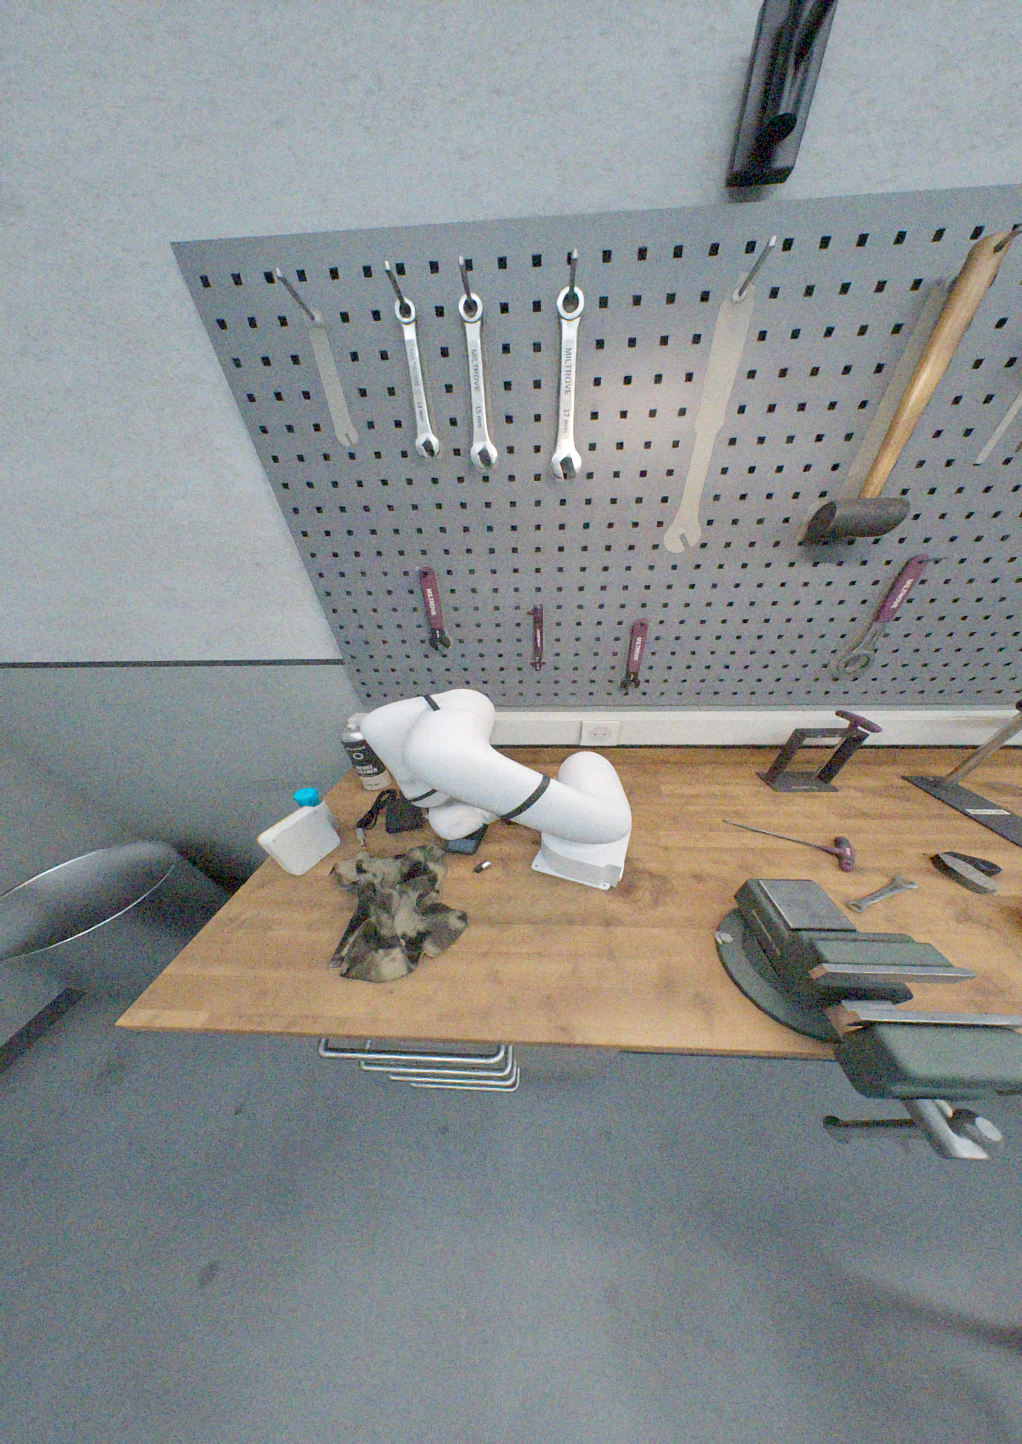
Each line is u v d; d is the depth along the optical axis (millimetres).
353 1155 775
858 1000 332
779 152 323
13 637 720
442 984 421
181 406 475
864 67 310
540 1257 656
